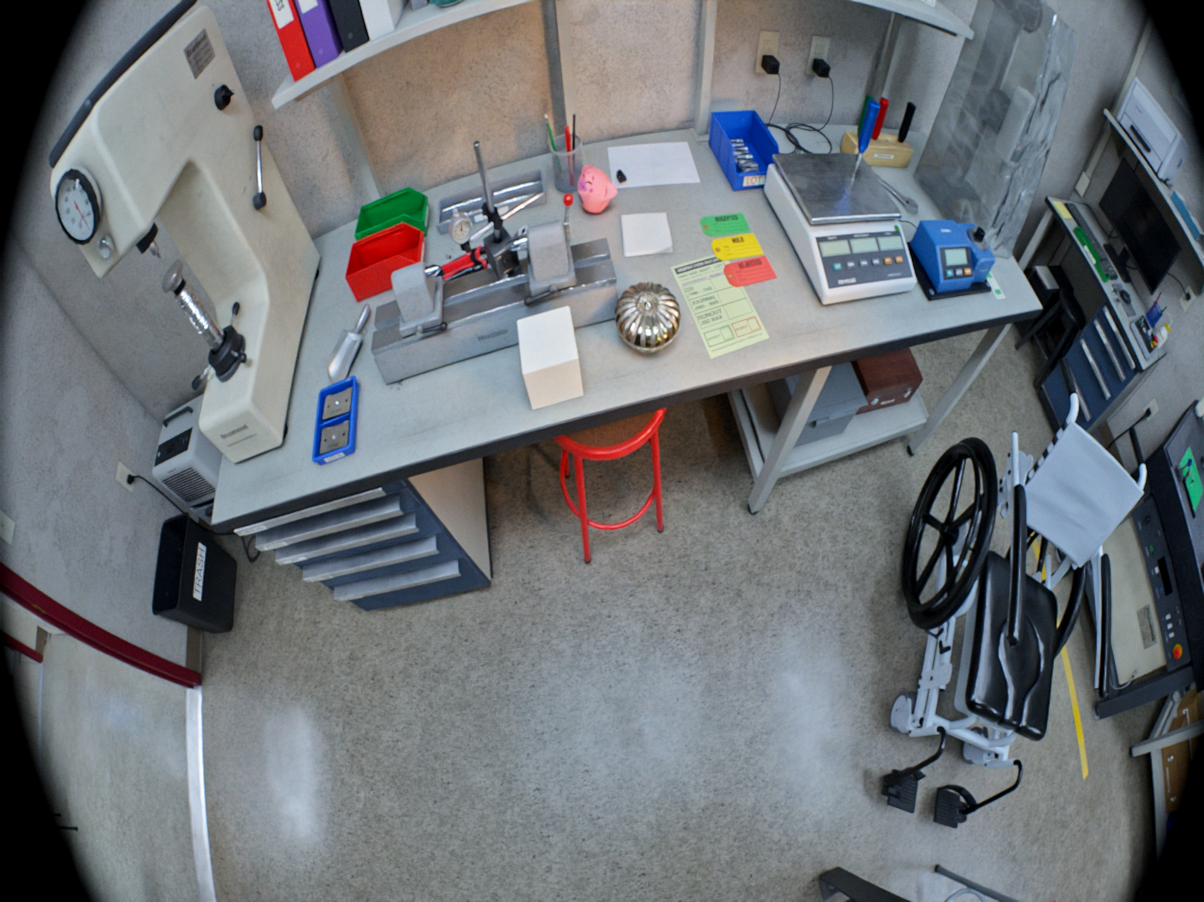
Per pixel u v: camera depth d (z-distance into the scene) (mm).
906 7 681
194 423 1263
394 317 835
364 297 970
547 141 1171
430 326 809
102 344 936
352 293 992
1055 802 992
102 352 956
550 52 979
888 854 1099
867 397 1477
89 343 889
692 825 1227
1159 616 751
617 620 1510
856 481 1665
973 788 1128
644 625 1499
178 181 513
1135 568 940
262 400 743
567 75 972
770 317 896
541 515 1671
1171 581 699
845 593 1494
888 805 1172
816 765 1267
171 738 1230
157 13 436
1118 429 1490
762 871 1143
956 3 885
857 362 1500
